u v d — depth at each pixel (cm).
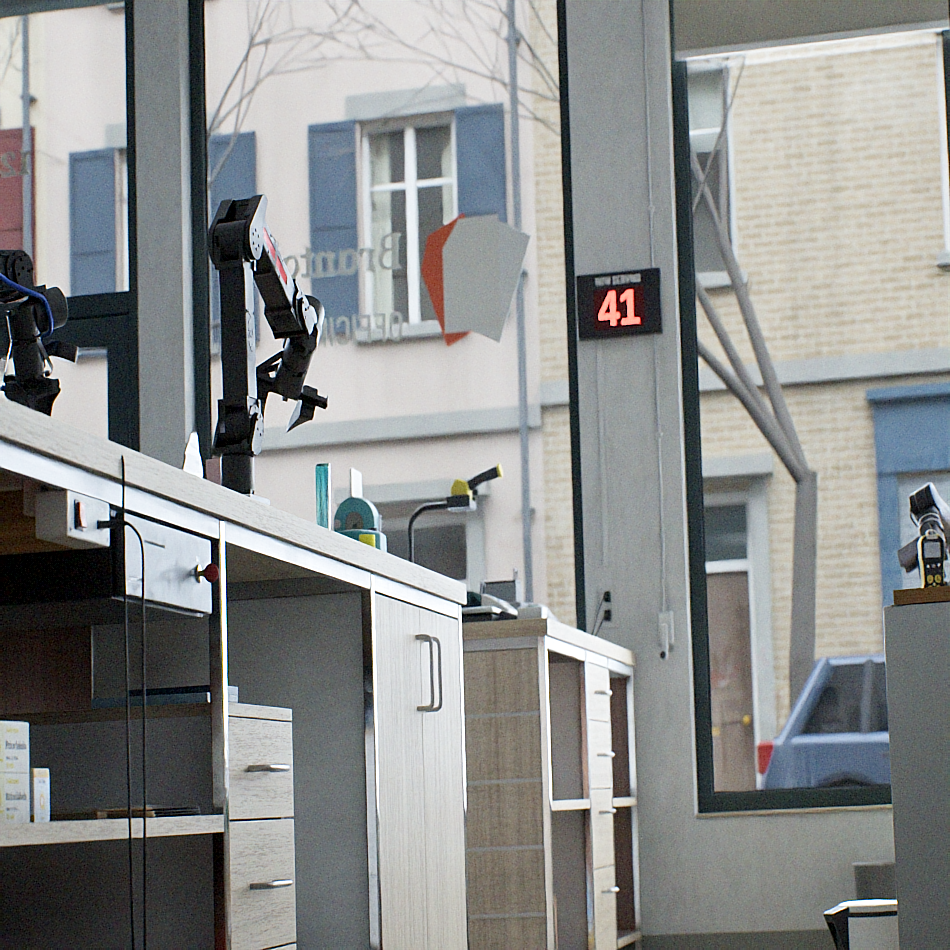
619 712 853.7
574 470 885.1
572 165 884.5
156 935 377.7
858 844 838.1
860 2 871.7
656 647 861.0
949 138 864.1
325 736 476.2
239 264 401.6
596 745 761.5
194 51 935.5
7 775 306.7
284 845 409.9
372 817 469.9
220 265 402.9
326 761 475.7
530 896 668.4
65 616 356.3
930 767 387.4
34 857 383.7
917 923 386.0
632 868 847.6
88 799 382.4
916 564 619.1
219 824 370.2
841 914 592.8
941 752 387.1
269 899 399.5
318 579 477.2
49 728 385.1
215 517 375.7
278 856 405.9
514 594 826.5
